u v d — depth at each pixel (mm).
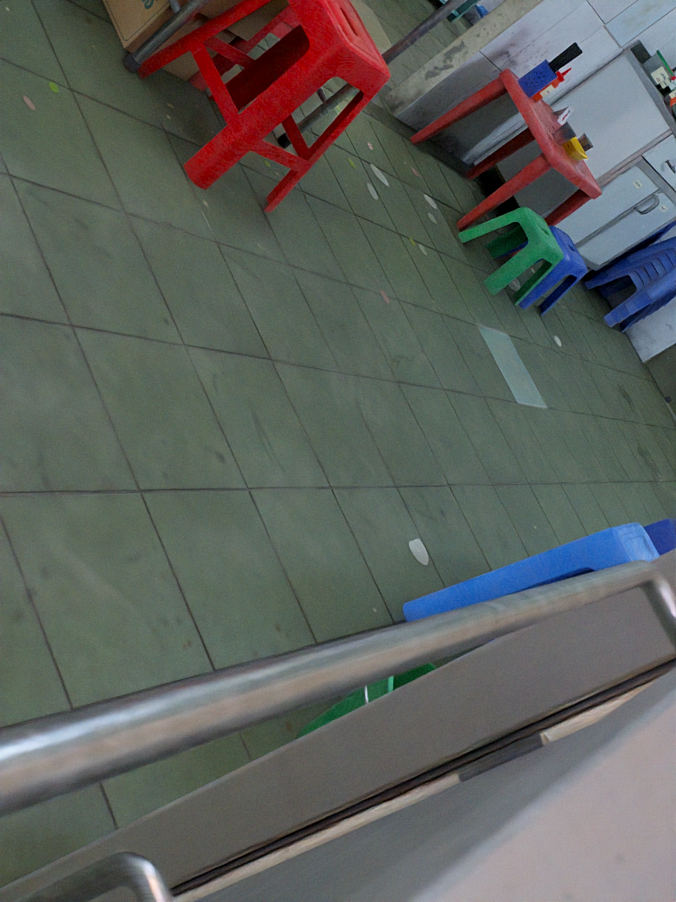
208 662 1603
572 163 4183
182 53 2446
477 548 2666
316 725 1656
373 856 390
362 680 254
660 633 576
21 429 1534
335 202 3139
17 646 1324
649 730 328
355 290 2903
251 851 709
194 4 2351
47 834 1219
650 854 280
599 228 5056
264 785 694
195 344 2057
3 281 1675
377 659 259
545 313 4611
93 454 1636
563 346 4564
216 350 2115
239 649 1680
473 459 2969
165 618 1576
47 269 1793
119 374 1800
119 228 2050
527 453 3393
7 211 1781
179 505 1748
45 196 1898
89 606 1462
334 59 2314
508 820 235
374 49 2486
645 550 2146
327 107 2937
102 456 1651
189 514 1758
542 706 606
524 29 4069
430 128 4217
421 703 642
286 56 2663
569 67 4481
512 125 4728
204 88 2742
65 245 1869
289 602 1862
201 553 1729
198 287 2185
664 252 5556
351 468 2327
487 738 622
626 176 4626
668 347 5858
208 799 715
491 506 2895
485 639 324
